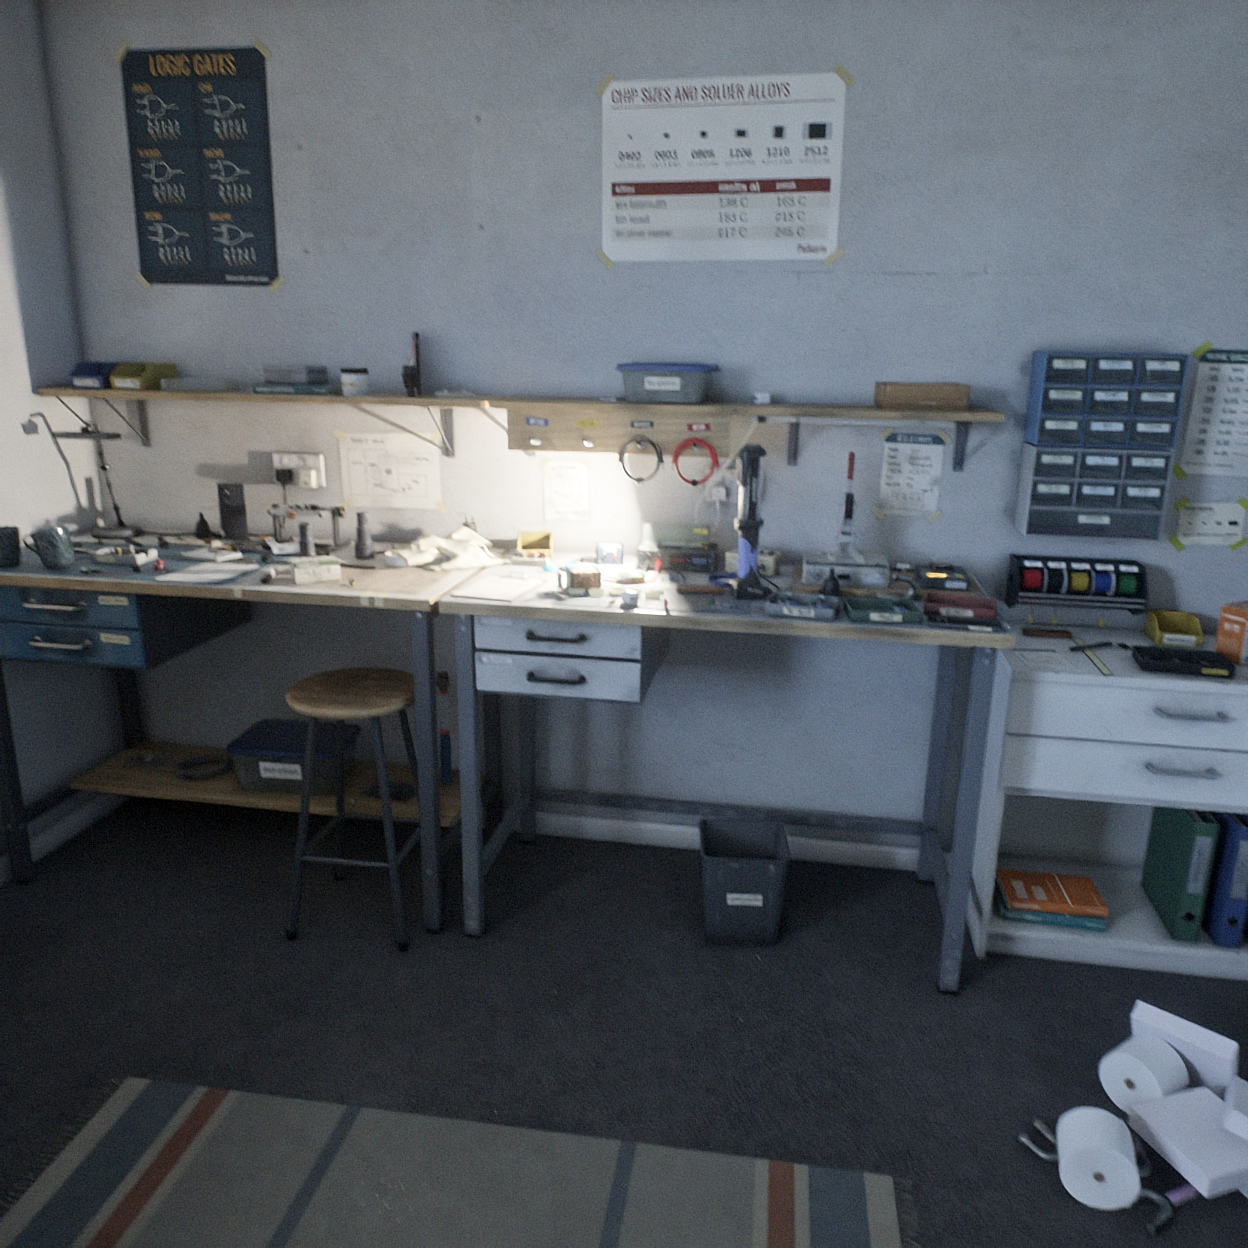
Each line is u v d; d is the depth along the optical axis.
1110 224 2.389
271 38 2.620
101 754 3.135
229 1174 1.804
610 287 2.631
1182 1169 1.786
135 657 2.488
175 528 3.040
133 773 2.959
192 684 3.171
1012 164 2.393
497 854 2.948
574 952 2.481
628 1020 2.235
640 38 2.465
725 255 2.560
